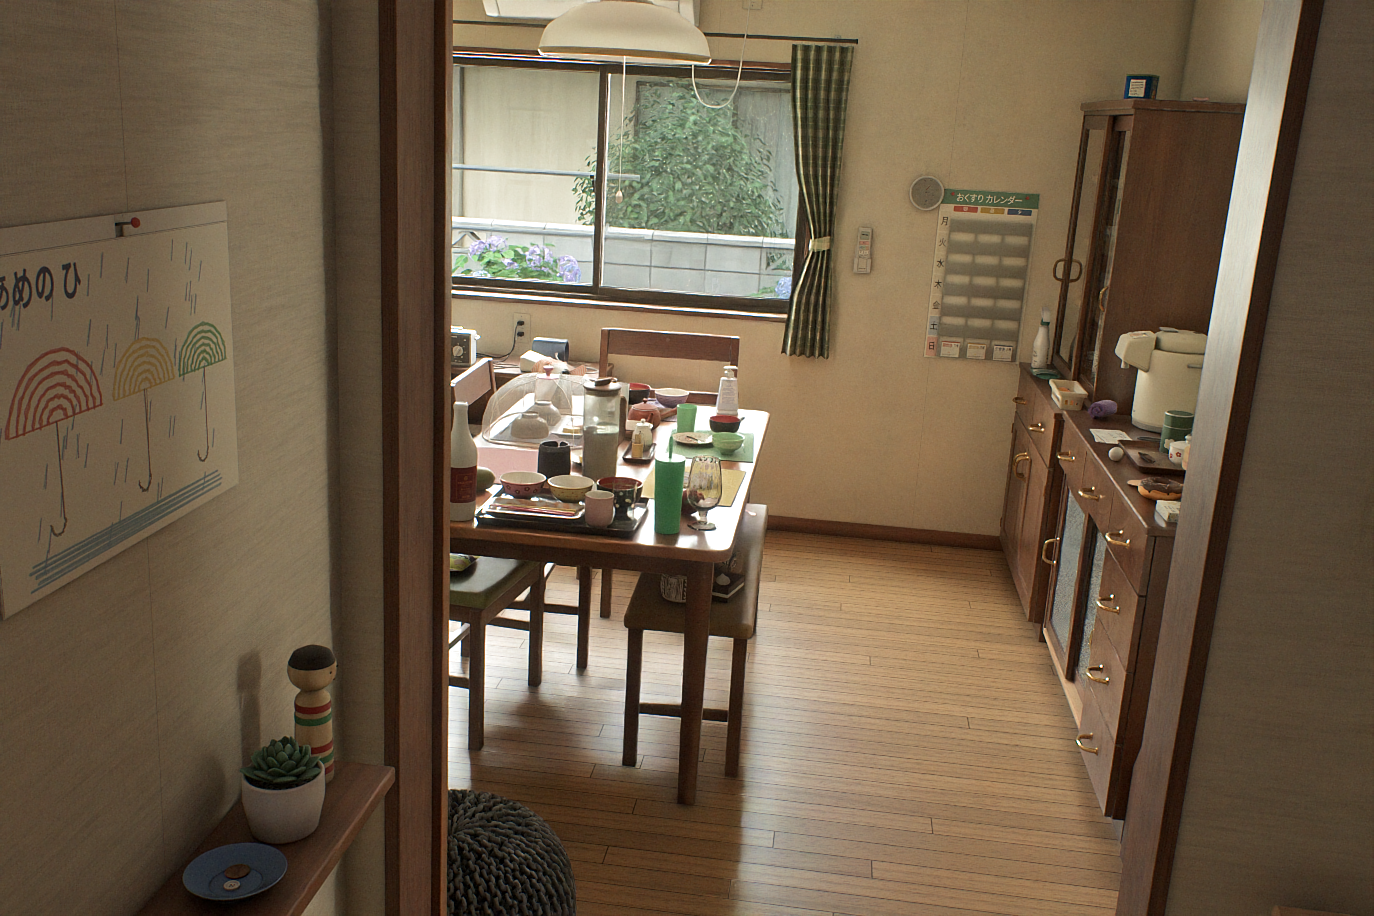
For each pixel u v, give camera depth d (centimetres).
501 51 503.0
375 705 169.4
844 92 480.6
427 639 177.6
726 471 360.8
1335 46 134.7
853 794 330.4
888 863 300.7
